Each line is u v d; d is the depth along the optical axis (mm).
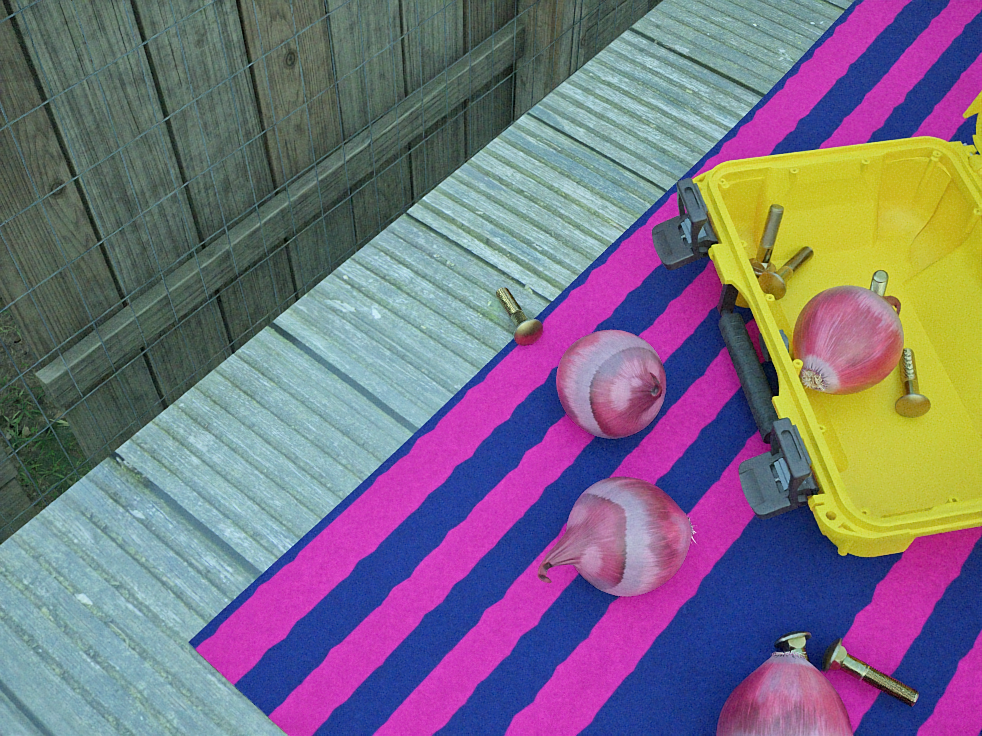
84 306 1433
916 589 721
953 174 842
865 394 799
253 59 1430
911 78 1012
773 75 1017
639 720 670
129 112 1316
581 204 921
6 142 1204
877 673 671
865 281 861
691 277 872
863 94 998
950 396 799
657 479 766
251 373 818
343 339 837
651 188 932
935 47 1037
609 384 732
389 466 770
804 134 967
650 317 848
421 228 903
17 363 1941
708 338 837
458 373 820
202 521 748
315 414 798
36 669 687
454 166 1962
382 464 771
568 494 759
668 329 842
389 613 707
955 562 732
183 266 1533
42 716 671
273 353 829
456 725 667
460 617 706
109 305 1468
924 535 672
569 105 991
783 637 680
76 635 700
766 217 858
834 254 876
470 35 1609
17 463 1825
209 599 715
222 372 819
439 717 669
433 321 848
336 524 743
